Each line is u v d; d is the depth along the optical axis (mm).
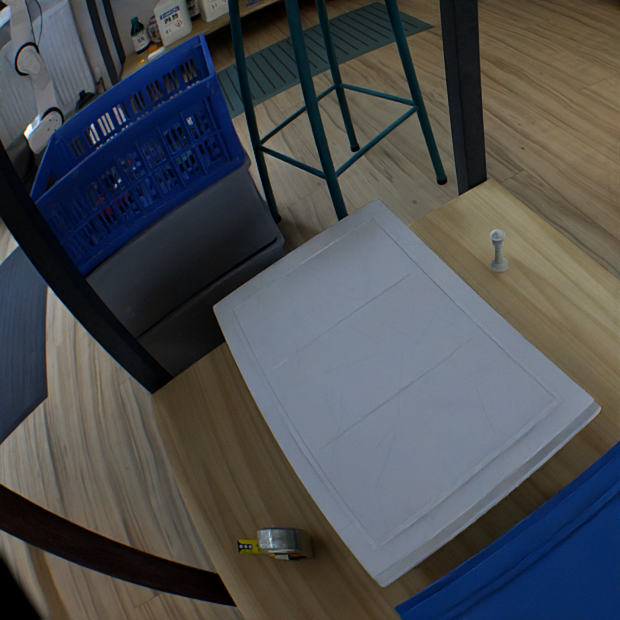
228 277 729
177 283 656
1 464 456
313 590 393
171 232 603
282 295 484
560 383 433
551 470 518
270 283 492
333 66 1005
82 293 377
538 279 698
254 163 1220
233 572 384
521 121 1332
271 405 399
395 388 423
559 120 1339
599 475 376
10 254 944
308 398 408
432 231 753
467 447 390
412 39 1717
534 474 515
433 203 1111
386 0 777
